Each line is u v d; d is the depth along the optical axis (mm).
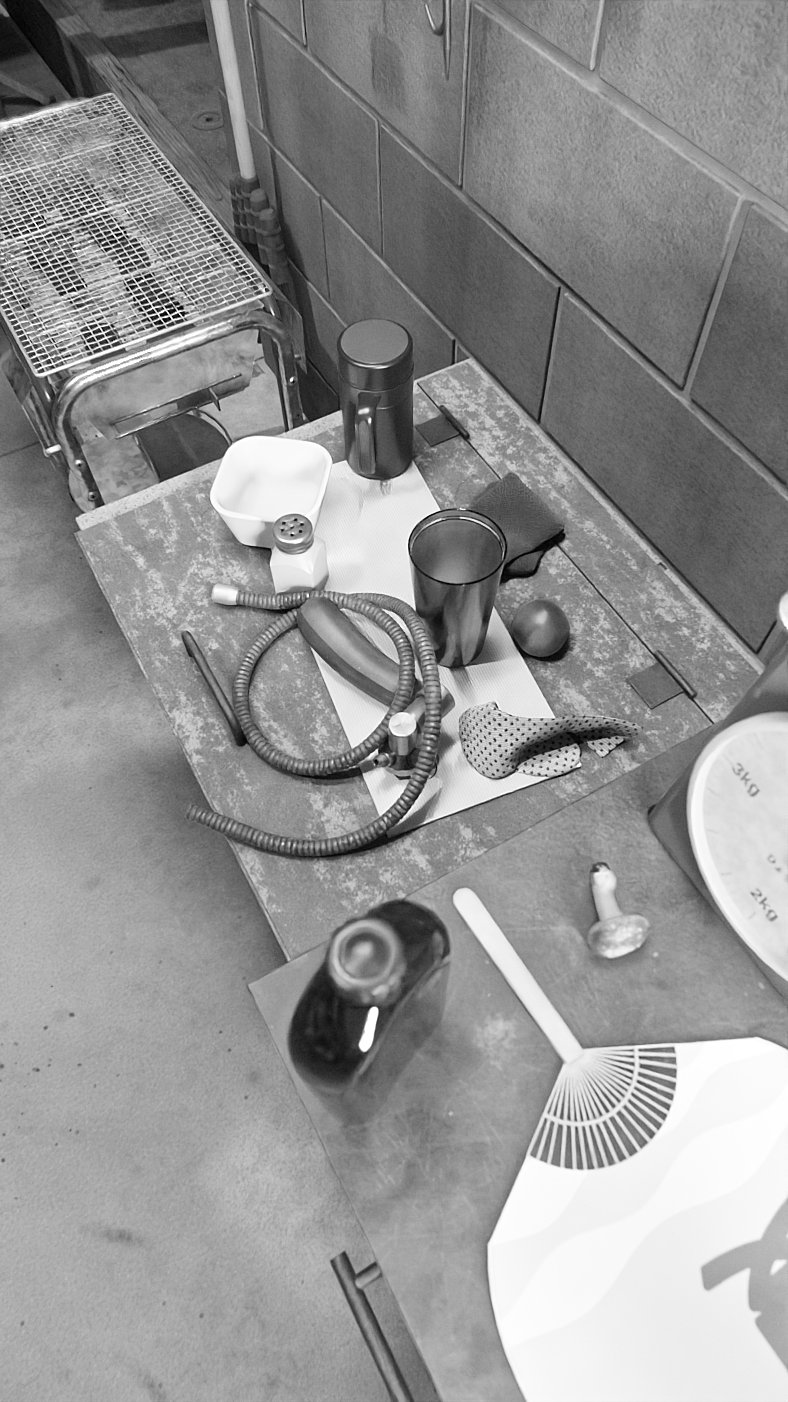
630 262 834
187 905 1408
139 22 2489
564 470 1044
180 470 1517
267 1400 1087
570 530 997
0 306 1076
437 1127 513
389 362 903
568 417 1042
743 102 654
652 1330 460
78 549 1790
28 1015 1327
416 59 996
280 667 911
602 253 863
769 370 743
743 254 714
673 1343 457
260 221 1497
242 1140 1234
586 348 952
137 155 1244
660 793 617
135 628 940
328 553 982
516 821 818
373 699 884
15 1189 1210
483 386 1122
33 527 1823
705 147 701
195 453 1541
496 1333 463
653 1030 538
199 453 1542
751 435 794
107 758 1546
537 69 831
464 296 1130
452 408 1103
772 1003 544
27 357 1026
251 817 827
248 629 936
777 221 675
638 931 539
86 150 1366
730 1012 542
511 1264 476
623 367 911
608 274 869
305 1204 1193
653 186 767
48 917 1403
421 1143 509
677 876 587
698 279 769
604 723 821
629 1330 460
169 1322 1129
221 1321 1129
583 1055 528
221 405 1997
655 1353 455
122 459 1532
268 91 1384
